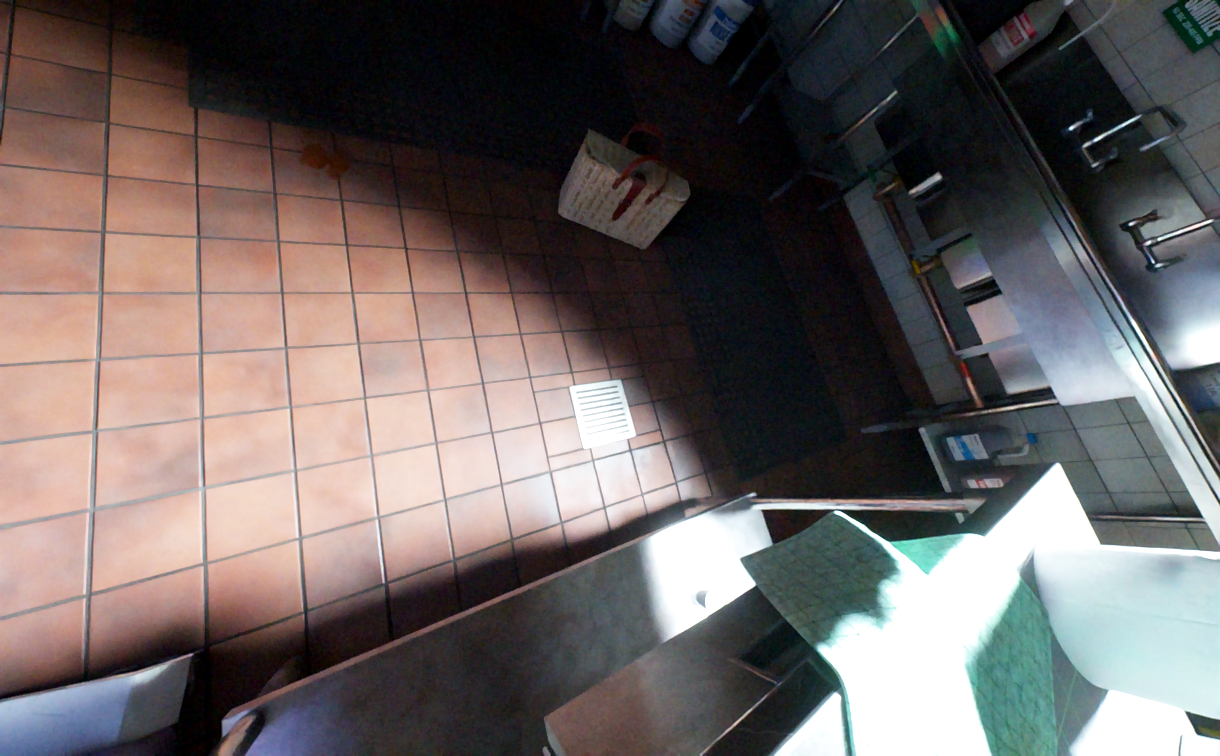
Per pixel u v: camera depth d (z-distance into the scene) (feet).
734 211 6.713
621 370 4.493
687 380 4.945
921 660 0.939
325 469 2.892
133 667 2.142
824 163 7.006
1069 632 1.355
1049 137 5.543
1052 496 1.819
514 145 4.797
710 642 1.293
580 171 4.184
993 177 4.615
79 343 2.492
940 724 0.866
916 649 0.954
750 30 9.363
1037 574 1.457
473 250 4.064
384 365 3.308
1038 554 1.503
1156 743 1.524
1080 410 5.654
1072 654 1.366
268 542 2.620
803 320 6.704
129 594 2.268
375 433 3.119
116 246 2.725
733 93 8.199
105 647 2.169
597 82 5.996
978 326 5.064
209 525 2.513
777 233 7.219
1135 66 4.910
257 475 2.700
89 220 2.700
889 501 2.565
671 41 7.362
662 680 1.157
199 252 2.951
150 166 2.964
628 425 4.302
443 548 3.094
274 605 2.540
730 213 6.631
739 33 9.393
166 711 1.924
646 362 4.728
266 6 3.820
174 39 3.310
